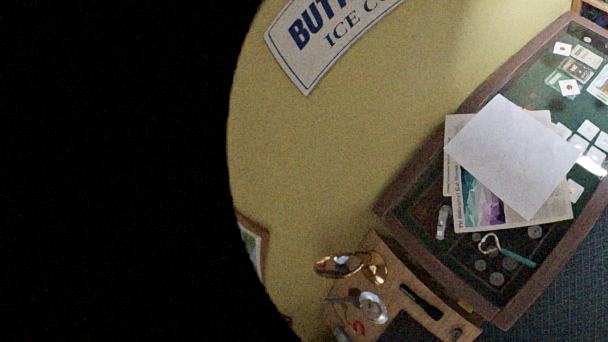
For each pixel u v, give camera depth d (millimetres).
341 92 342
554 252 531
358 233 588
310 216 372
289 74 208
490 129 658
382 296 538
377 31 340
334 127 364
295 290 313
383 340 451
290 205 299
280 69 186
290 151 271
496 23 628
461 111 674
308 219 367
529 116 675
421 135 652
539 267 517
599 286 1254
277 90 197
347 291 522
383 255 596
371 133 473
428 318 526
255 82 136
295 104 250
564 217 571
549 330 1138
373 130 474
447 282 494
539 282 501
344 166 436
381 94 441
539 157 628
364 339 440
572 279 1280
